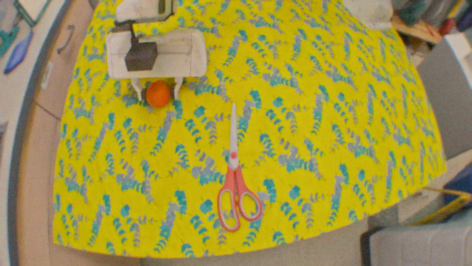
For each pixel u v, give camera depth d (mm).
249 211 317
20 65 347
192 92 390
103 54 444
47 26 386
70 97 408
